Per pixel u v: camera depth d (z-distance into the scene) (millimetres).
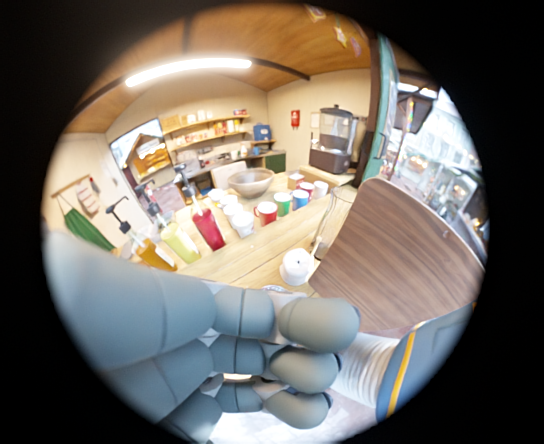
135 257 395
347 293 157
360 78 346
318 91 818
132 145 2199
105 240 512
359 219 102
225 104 1296
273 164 2036
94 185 374
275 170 2148
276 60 545
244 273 304
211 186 1964
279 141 1988
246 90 1249
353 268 132
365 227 99
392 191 61
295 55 410
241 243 380
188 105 1004
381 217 79
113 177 731
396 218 65
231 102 1315
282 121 1628
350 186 666
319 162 634
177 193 3254
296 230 405
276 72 792
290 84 996
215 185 1702
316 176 651
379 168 722
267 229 419
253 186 544
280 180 856
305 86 878
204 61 289
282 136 1850
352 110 696
